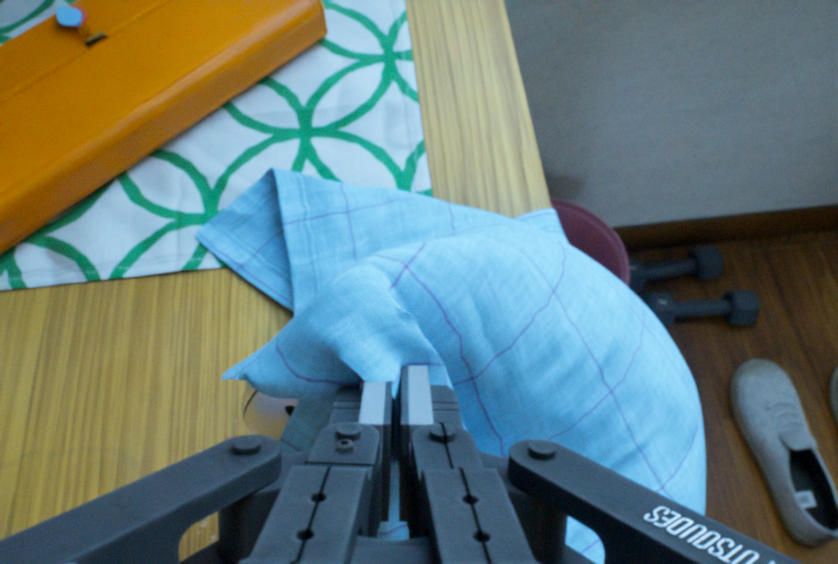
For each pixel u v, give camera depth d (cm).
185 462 12.0
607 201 103.7
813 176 103.6
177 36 32.5
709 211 109.4
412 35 36.1
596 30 74.1
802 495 95.8
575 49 76.1
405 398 15.1
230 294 29.1
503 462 13.3
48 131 30.0
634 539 10.5
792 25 76.3
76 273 29.7
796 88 85.7
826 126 93.1
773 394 99.3
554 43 75.0
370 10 36.9
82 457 26.0
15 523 24.9
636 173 98.1
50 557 9.4
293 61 35.3
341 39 36.0
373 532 13.2
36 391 27.3
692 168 98.5
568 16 72.0
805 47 79.5
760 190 105.5
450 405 15.8
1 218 28.5
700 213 109.6
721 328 110.1
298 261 28.4
